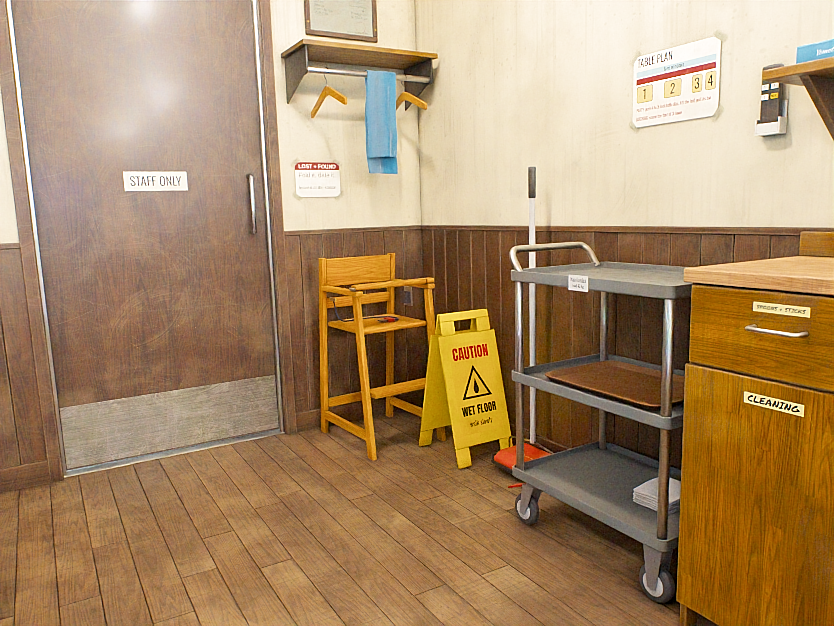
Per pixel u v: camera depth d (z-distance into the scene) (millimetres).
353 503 2244
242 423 2923
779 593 1283
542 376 1972
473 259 2857
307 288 2940
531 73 2411
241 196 2800
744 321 1287
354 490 2349
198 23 2627
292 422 2972
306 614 1625
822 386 1169
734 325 1307
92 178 2499
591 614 1590
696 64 1819
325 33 2823
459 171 2877
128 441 2682
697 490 1426
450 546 1936
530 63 2409
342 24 2867
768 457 1274
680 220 1926
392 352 3102
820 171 1569
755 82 1684
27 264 2363
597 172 2186
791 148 1623
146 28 2532
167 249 2671
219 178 2744
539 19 2343
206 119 2688
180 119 2636
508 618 1585
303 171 2860
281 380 2947
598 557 1849
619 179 2108
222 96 2709
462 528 2044
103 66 2472
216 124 2711
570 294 2359
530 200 2287
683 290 1460
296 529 2069
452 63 2835
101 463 2639
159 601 1697
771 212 1686
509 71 2516
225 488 2398
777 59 1628
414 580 1762
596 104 2157
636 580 1729
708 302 1353
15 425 2421
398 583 1750
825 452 1177
